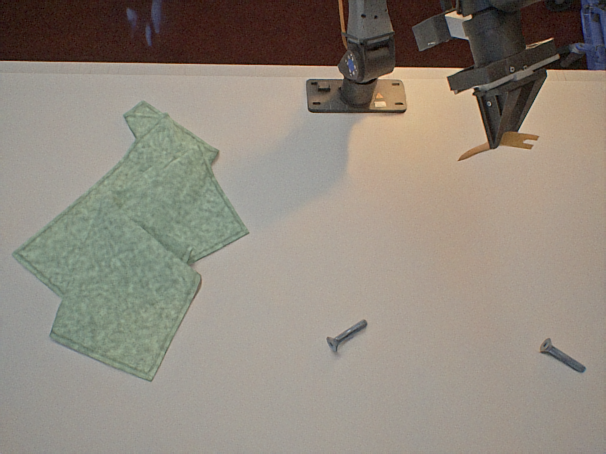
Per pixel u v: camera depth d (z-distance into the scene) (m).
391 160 0.912
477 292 0.807
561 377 0.755
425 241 0.842
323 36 2.165
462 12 0.575
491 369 0.753
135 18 2.136
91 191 0.837
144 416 0.690
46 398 0.692
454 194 0.888
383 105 0.955
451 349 0.762
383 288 0.799
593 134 0.972
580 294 0.818
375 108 0.951
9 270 0.770
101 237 0.779
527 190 0.903
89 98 0.928
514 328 0.784
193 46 2.087
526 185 0.908
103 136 0.892
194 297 0.771
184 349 0.735
